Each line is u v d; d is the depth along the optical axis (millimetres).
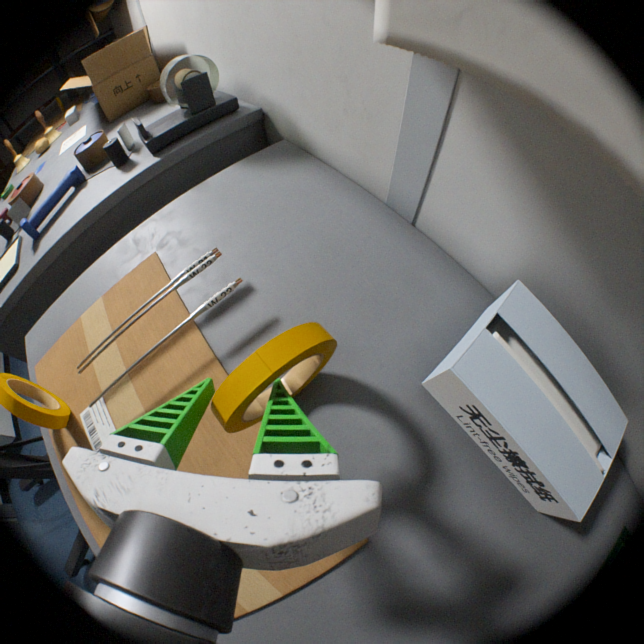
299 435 128
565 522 167
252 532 66
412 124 227
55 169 424
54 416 184
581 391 170
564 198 151
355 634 140
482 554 171
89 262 383
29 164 518
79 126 553
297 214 345
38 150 494
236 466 220
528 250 214
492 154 184
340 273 306
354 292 295
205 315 289
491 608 135
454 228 282
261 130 452
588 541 144
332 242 324
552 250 189
